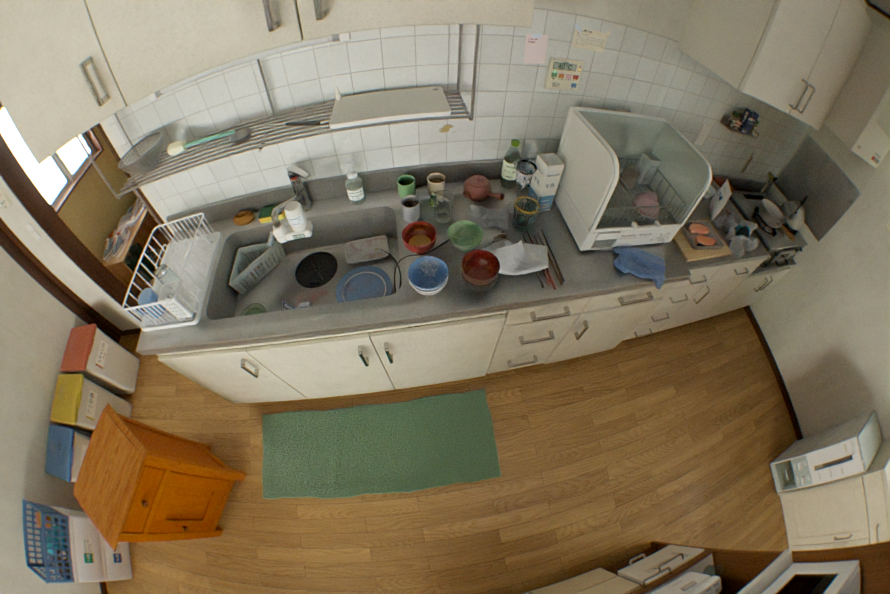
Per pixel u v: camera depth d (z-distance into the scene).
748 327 1.861
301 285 1.192
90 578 0.479
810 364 1.320
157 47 0.337
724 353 1.748
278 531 1.165
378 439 1.463
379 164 1.132
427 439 1.476
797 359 1.437
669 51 0.827
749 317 1.896
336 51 0.746
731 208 1.353
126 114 0.624
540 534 1.234
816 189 1.155
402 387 1.517
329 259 1.257
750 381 1.627
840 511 0.649
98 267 1.179
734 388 1.608
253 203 1.110
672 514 1.232
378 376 1.333
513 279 1.006
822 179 1.089
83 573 0.455
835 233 1.073
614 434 1.498
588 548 1.180
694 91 0.975
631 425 1.521
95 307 1.318
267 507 1.224
